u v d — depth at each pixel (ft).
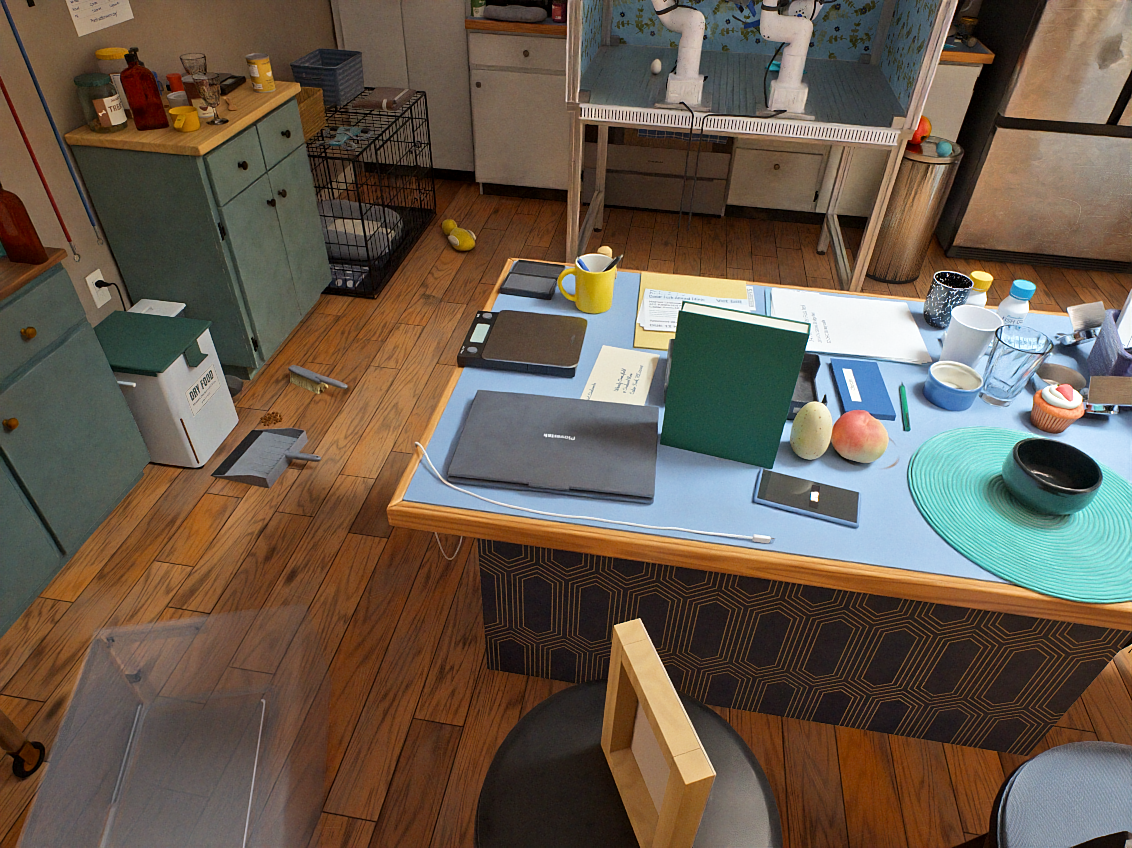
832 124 8.429
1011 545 3.427
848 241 12.759
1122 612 3.193
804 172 12.393
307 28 11.946
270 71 8.599
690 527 3.479
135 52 7.916
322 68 10.723
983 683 5.307
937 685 5.406
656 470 3.774
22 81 6.966
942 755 5.777
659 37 10.861
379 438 8.482
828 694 5.692
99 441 6.947
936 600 3.330
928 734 5.813
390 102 10.826
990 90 11.258
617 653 2.955
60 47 7.337
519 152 12.955
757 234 12.873
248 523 7.434
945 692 5.443
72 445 6.626
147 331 7.610
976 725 5.637
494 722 5.889
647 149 12.475
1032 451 3.714
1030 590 3.244
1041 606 3.248
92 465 6.896
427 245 12.221
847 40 10.465
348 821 5.287
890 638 5.159
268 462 8.108
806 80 9.773
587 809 3.306
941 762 5.734
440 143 13.620
